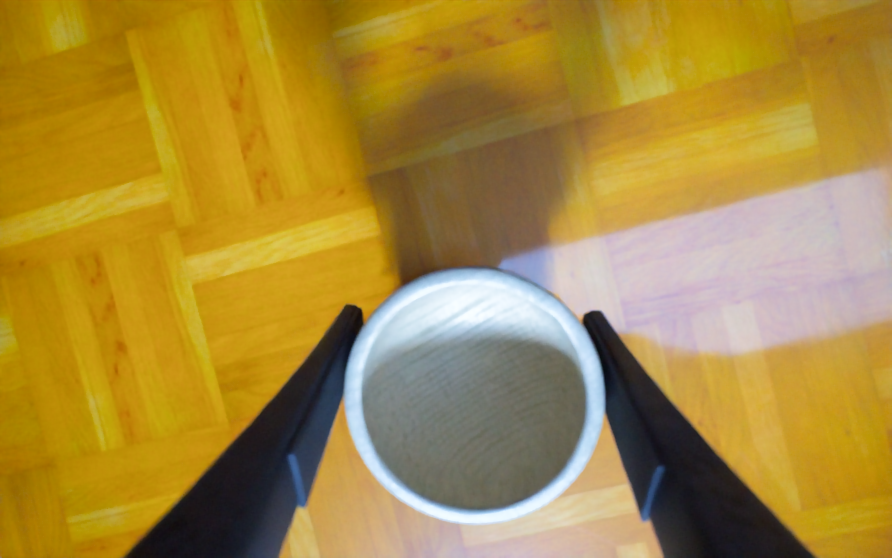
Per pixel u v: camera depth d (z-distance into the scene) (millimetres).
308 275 147
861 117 132
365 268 145
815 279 135
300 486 72
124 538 156
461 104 141
